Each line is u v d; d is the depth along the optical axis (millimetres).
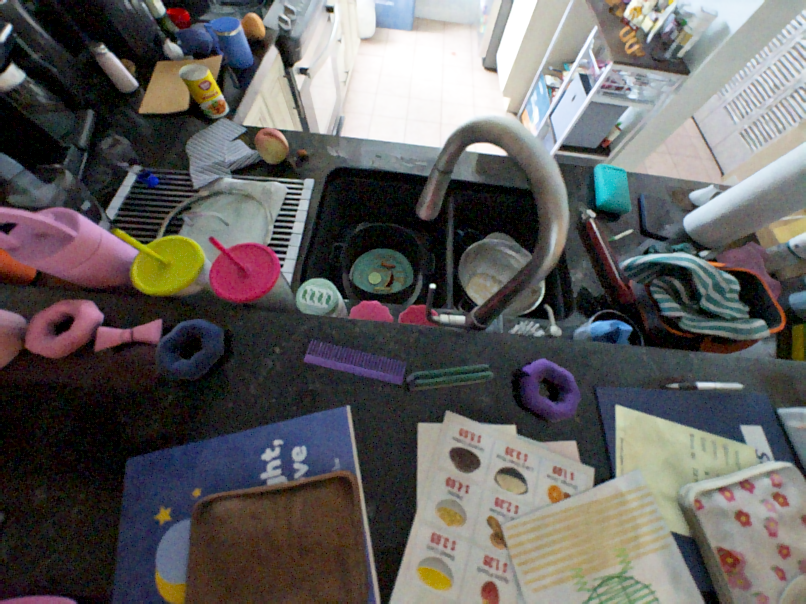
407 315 535
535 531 313
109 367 354
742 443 368
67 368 350
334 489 291
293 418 347
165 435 329
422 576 293
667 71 1211
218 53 854
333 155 739
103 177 659
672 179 800
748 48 1105
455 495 324
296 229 629
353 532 278
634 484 338
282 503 283
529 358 399
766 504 322
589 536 314
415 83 2388
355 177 759
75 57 710
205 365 348
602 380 393
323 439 322
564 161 1759
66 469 308
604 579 300
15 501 293
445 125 2196
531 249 828
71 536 286
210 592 255
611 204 701
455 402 368
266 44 921
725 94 2228
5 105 545
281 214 652
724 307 527
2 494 295
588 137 1591
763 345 607
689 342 558
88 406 335
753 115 2025
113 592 272
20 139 606
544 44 1866
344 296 846
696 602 297
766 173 566
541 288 714
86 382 345
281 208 659
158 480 294
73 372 348
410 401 364
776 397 401
